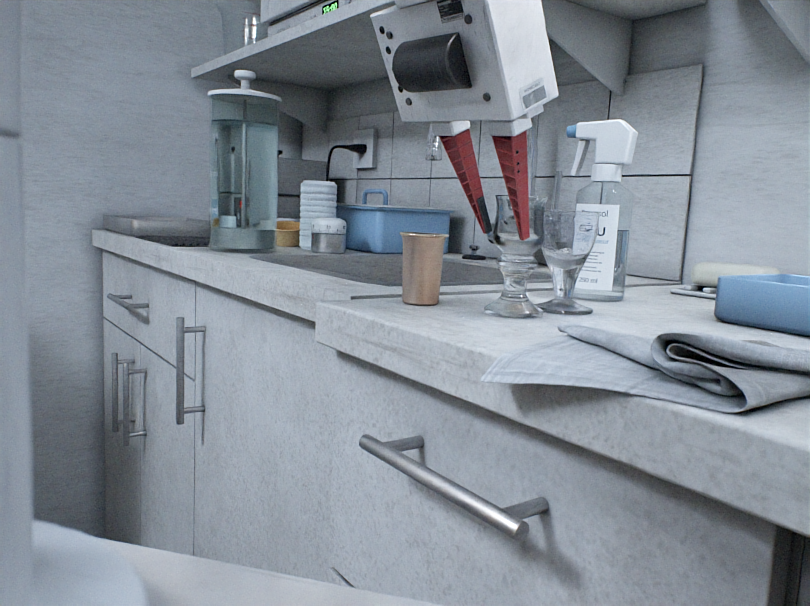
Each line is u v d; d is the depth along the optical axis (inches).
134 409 56.99
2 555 4.89
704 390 13.75
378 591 23.00
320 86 67.75
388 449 19.23
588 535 15.53
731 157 36.01
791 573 12.65
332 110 69.92
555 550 16.37
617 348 16.59
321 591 11.50
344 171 67.71
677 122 38.02
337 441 24.90
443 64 18.15
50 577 6.15
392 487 22.05
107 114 63.97
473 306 24.56
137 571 11.87
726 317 23.33
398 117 59.78
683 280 38.53
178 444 47.39
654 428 13.04
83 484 67.37
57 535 7.05
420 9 18.79
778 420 12.08
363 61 55.04
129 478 59.33
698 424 12.30
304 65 57.82
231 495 39.43
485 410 18.21
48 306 63.35
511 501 17.54
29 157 60.83
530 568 17.09
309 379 30.83
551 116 45.46
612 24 39.36
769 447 11.29
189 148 68.71
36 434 64.30
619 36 39.85
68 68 61.63
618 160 27.31
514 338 18.68
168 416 49.08
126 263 57.18
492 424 18.01
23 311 5.13
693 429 12.39
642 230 40.11
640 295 30.69
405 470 18.34
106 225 62.40
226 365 39.26
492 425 18.01
